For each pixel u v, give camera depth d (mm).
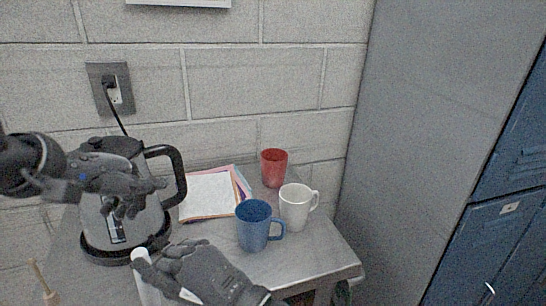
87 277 566
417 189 793
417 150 775
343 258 646
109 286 553
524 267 999
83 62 672
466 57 617
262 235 618
